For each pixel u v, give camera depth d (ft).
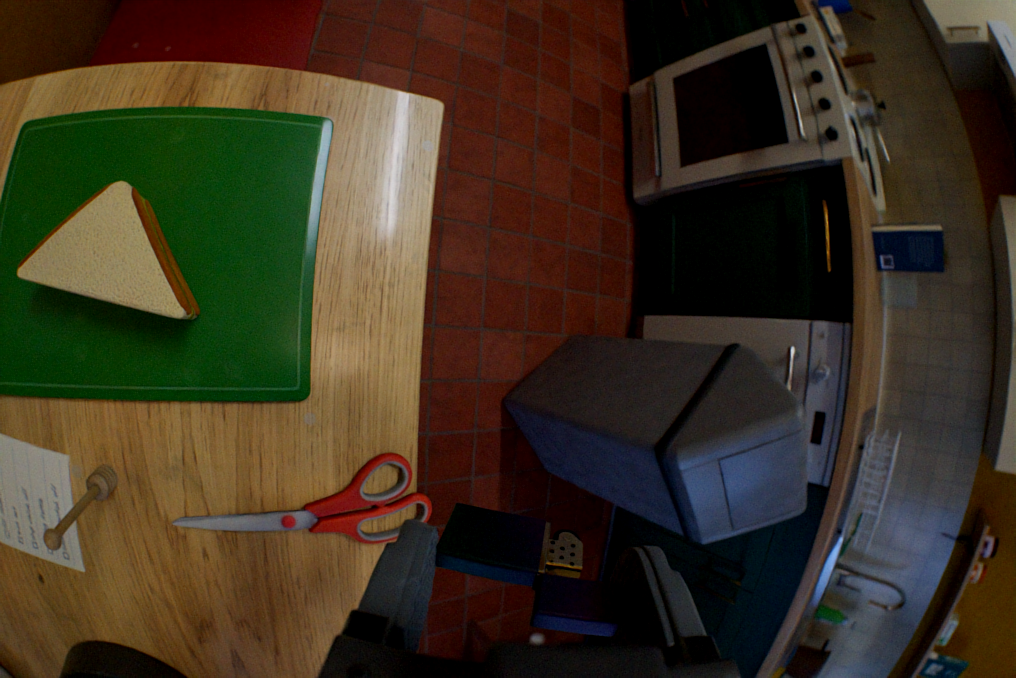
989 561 1.501
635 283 5.048
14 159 0.378
